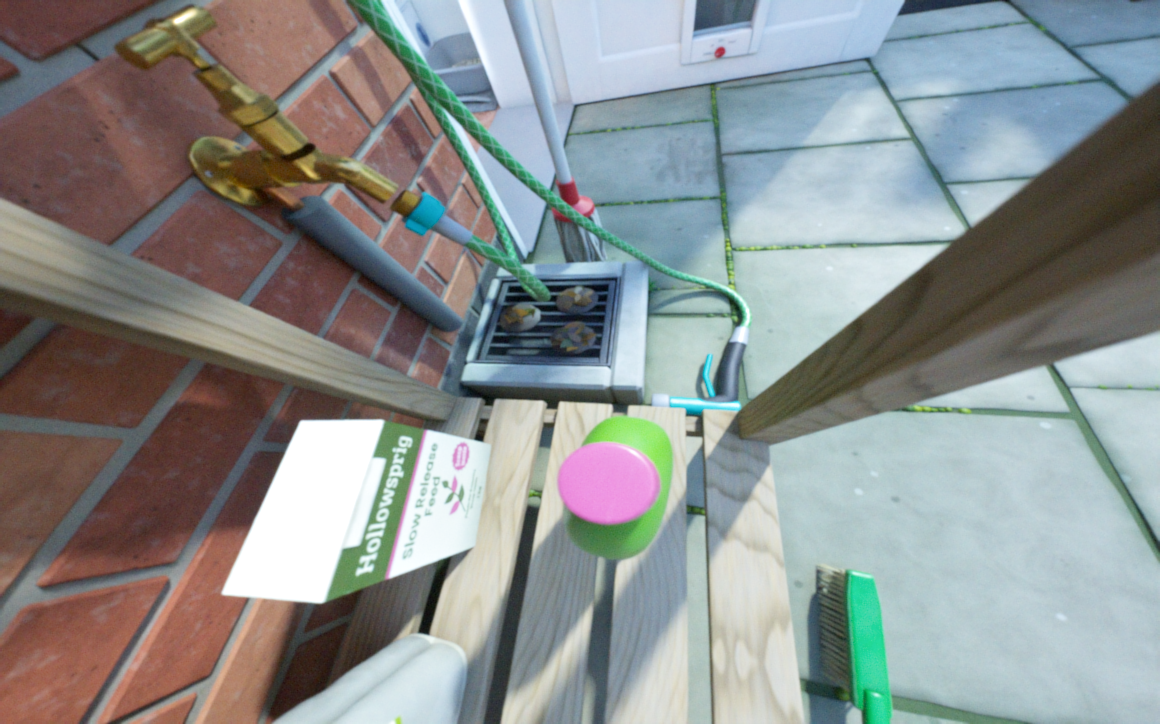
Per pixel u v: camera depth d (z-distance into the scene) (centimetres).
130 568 23.2
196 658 26.8
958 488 50.8
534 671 30.6
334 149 36.4
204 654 27.3
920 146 88.9
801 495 53.5
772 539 32.7
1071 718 38.6
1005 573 45.4
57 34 19.6
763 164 94.3
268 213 30.6
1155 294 8.0
